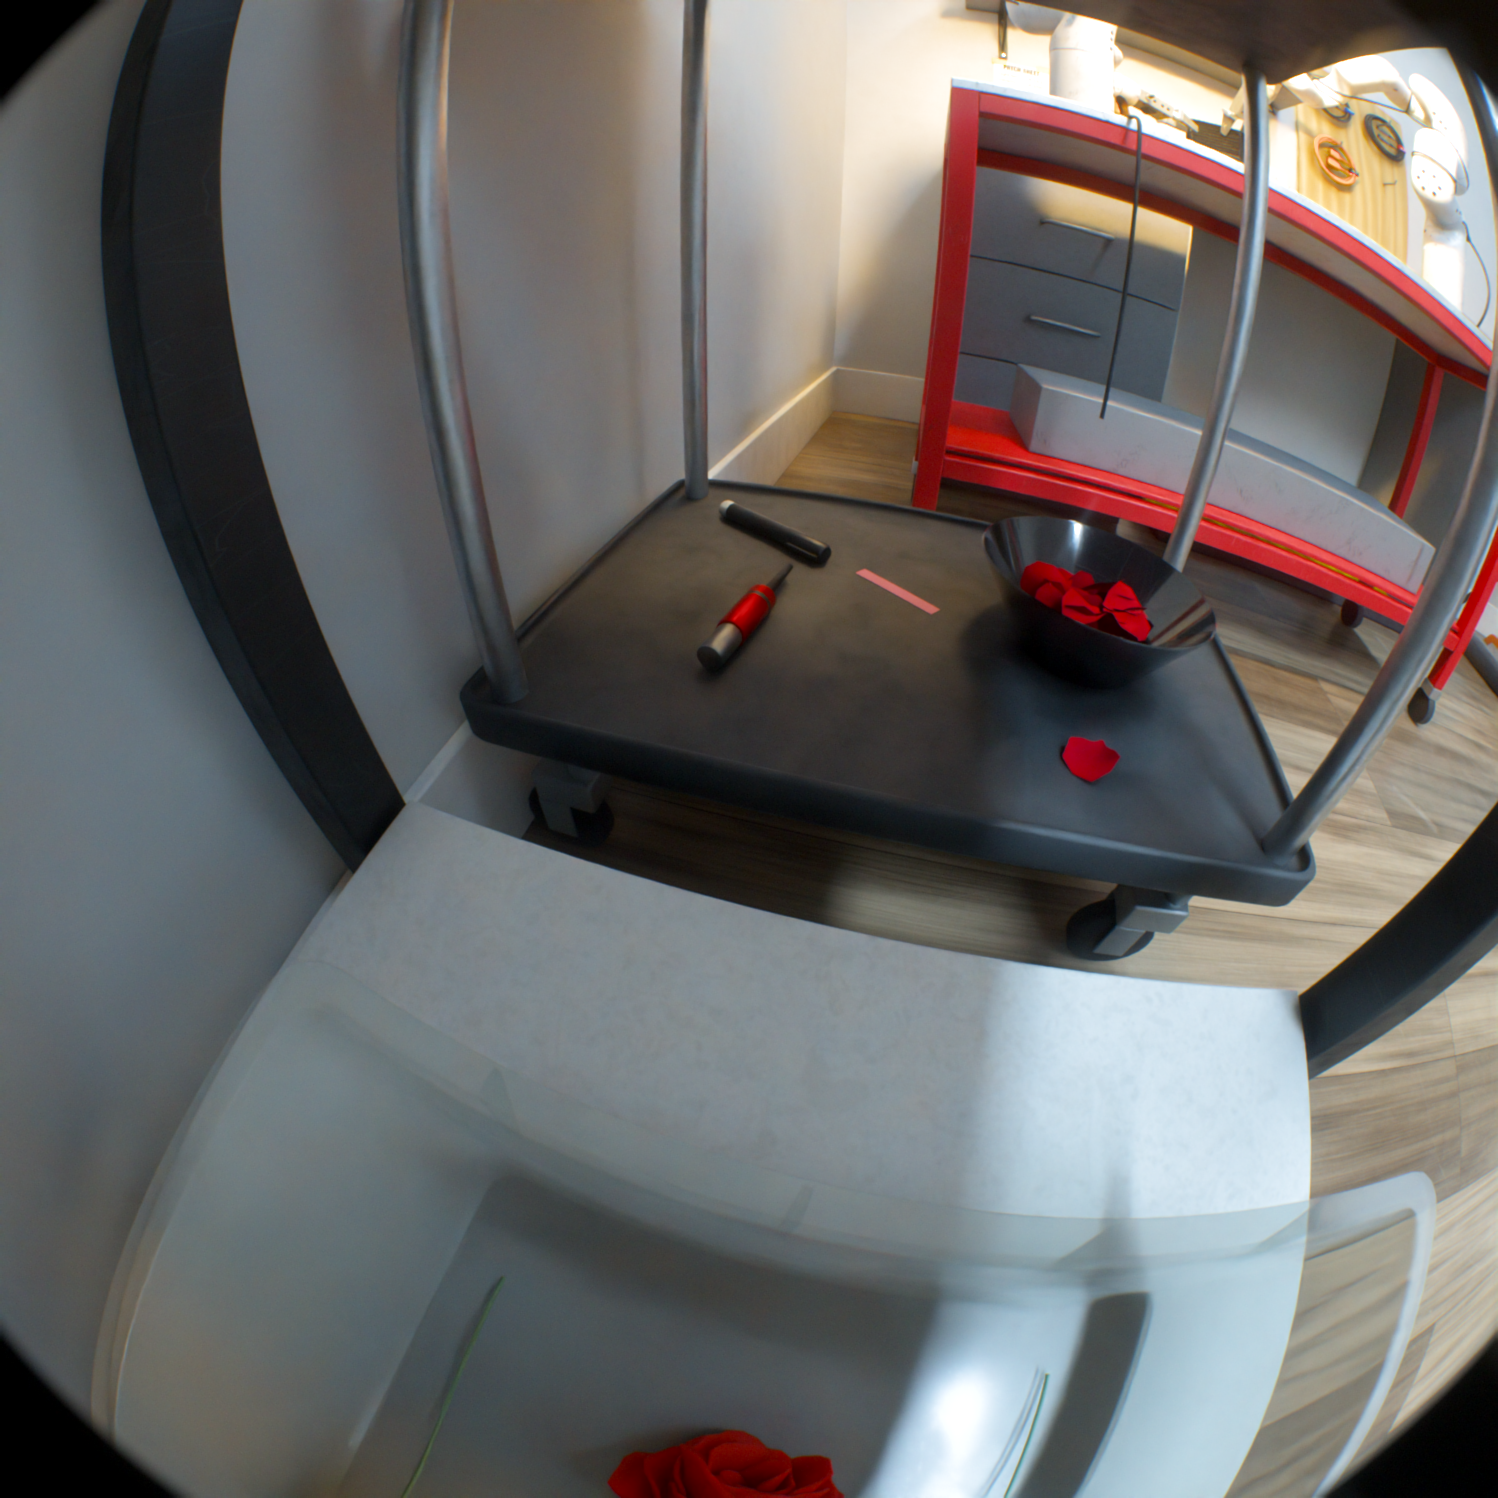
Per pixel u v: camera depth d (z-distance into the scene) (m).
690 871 0.498
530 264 0.338
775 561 0.515
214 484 0.146
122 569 0.148
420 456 0.314
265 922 0.255
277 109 0.102
